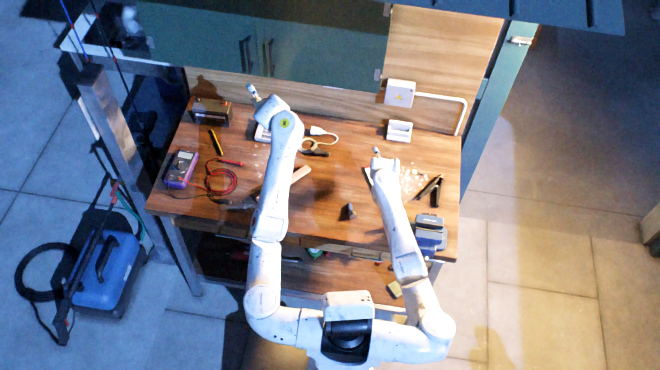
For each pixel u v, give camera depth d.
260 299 1.408
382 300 2.647
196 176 2.161
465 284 2.934
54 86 3.599
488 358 2.712
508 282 2.953
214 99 2.397
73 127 3.411
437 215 2.112
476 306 2.865
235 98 2.379
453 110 2.233
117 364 2.608
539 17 1.043
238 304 2.808
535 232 3.140
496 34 1.896
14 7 4.023
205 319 2.755
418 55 2.026
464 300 2.881
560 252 3.074
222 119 2.270
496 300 2.890
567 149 3.505
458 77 2.084
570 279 2.981
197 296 2.822
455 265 2.996
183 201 2.092
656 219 3.025
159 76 2.662
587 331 2.817
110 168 3.249
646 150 3.533
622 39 4.152
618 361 2.735
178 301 2.802
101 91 1.935
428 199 2.152
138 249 2.799
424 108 2.250
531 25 1.962
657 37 4.186
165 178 2.104
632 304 2.914
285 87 2.275
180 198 2.096
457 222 2.099
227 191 2.125
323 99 2.299
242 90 2.330
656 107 3.759
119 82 3.647
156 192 2.110
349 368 1.450
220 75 2.275
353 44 1.695
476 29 1.892
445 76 2.090
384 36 1.651
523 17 1.042
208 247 2.763
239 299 2.824
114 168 3.251
